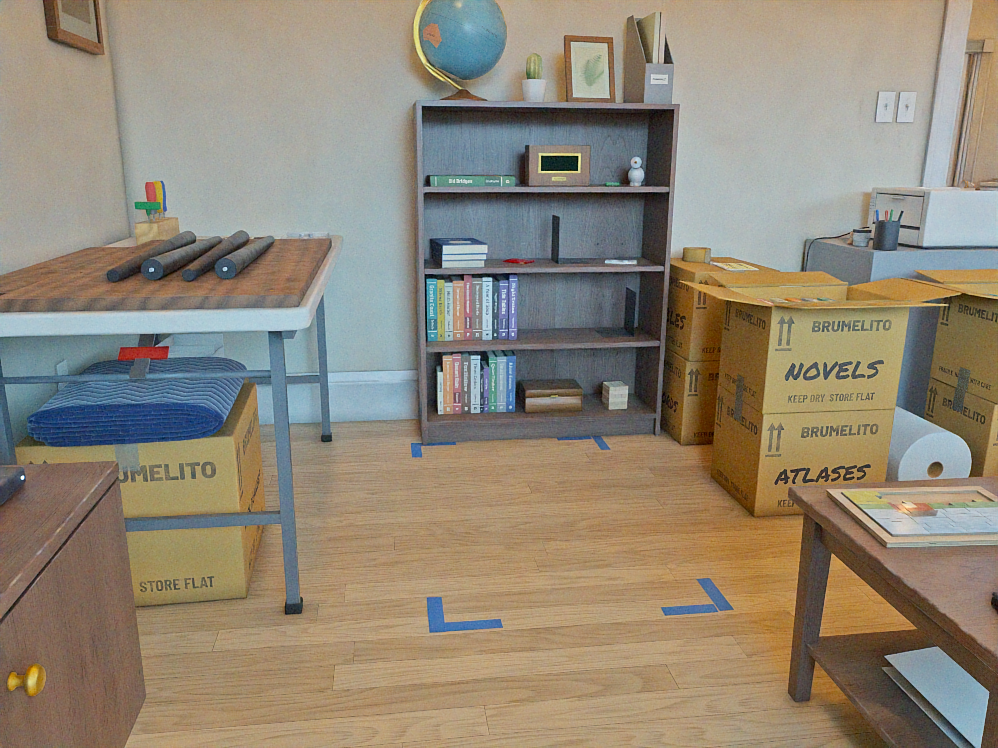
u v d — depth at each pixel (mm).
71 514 1084
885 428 2382
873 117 3216
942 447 2433
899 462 2433
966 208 2887
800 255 3325
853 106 3194
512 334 3010
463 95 2762
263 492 2336
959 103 8266
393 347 3196
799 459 2365
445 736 1484
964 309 2540
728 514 2413
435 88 2966
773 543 2234
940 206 2872
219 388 1951
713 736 1488
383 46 2905
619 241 3164
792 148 3204
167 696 1589
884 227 2845
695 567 2101
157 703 1568
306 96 2914
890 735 1304
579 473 2718
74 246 2415
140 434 1779
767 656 1728
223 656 1716
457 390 3029
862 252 2893
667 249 2907
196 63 2838
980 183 8323
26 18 2132
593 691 1611
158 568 1884
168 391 1869
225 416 1840
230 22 2819
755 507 2385
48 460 1778
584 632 1811
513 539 2248
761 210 3253
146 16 2779
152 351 1745
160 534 1864
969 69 8312
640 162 2908
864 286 2548
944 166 3299
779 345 2263
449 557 2145
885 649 1532
